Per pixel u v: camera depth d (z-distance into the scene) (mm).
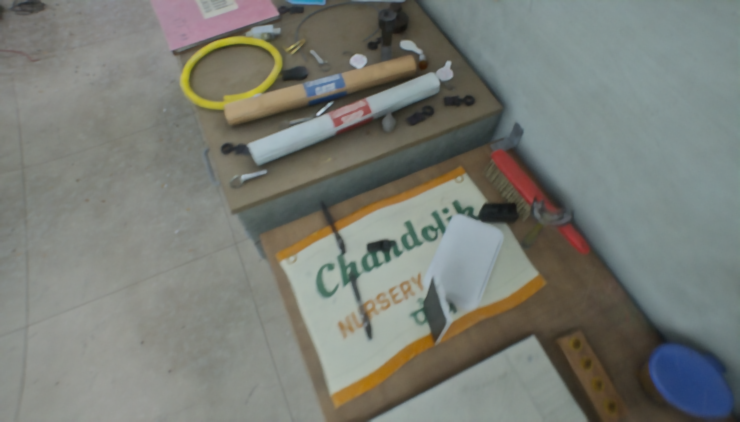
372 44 1030
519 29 813
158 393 1417
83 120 2043
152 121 2037
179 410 1390
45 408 1403
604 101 687
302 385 1431
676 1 528
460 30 1009
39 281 1622
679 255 660
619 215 752
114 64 2247
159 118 2046
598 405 676
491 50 924
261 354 1483
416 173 934
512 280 804
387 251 832
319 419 1378
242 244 1701
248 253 1680
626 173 700
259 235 857
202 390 1423
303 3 1114
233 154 862
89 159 1922
